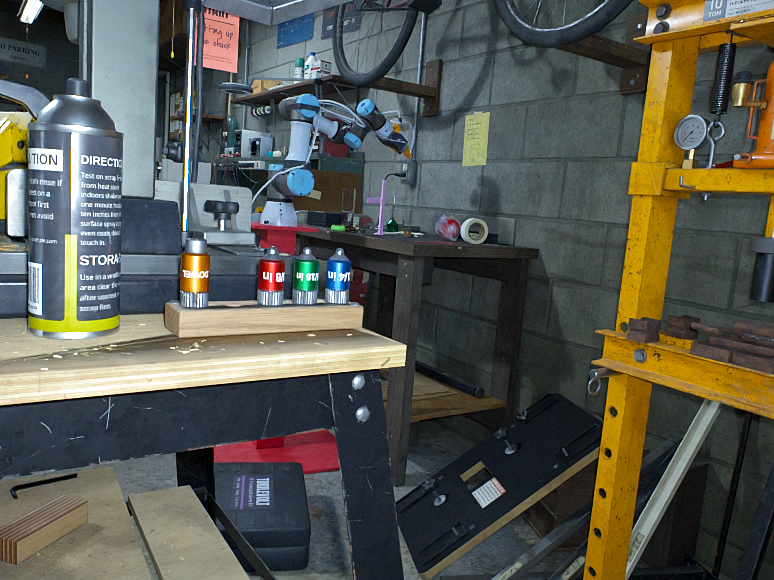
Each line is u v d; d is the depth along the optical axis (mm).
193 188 740
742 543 1664
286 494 1725
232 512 1606
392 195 2982
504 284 2304
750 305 1640
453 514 1692
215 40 791
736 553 1677
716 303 1713
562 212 2146
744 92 1059
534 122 2244
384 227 2676
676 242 1806
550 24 2177
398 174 2792
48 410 421
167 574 831
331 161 3075
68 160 455
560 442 1699
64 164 454
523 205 2292
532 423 1854
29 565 791
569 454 1630
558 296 2164
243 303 558
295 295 575
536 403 1924
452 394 2339
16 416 411
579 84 2079
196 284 515
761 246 1081
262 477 1815
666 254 1293
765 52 1601
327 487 2038
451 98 2618
